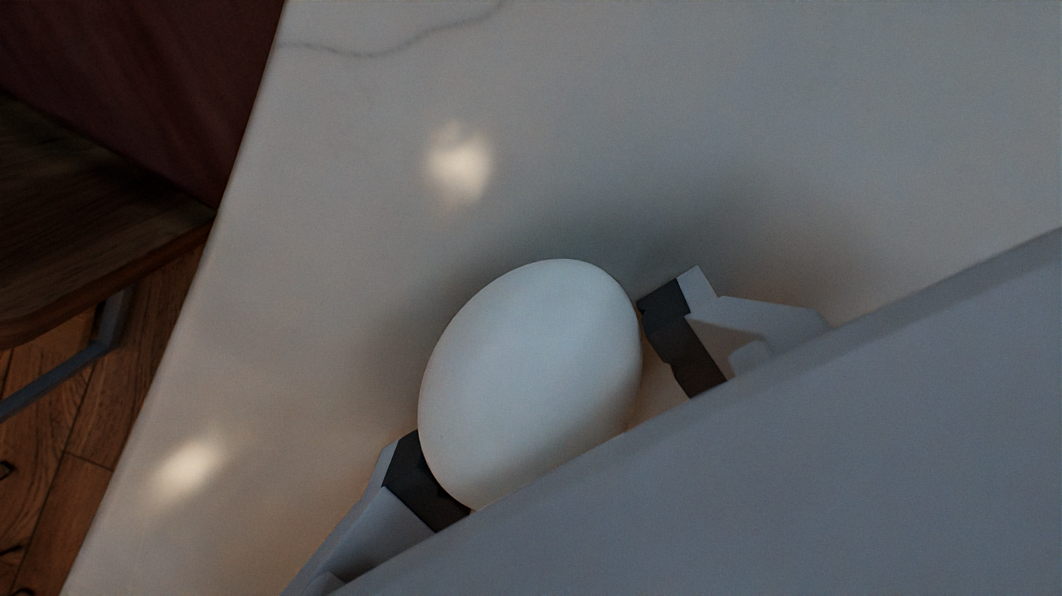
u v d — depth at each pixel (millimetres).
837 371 60
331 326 144
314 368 152
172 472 178
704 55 103
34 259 372
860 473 50
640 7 100
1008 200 109
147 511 188
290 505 180
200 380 159
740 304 93
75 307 381
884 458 50
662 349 104
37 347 1226
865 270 118
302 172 124
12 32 411
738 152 110
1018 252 60
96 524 195
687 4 99
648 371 138
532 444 97
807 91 103
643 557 56
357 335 145
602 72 106
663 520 58
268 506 181
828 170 109
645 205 117
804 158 109
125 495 186
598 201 118
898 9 96
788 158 109
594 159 114
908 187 109
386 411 156
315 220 130
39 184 413
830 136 107
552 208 120
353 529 112
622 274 126
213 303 145
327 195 126
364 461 167
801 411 59
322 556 109
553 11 102
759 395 63
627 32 102
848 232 115
